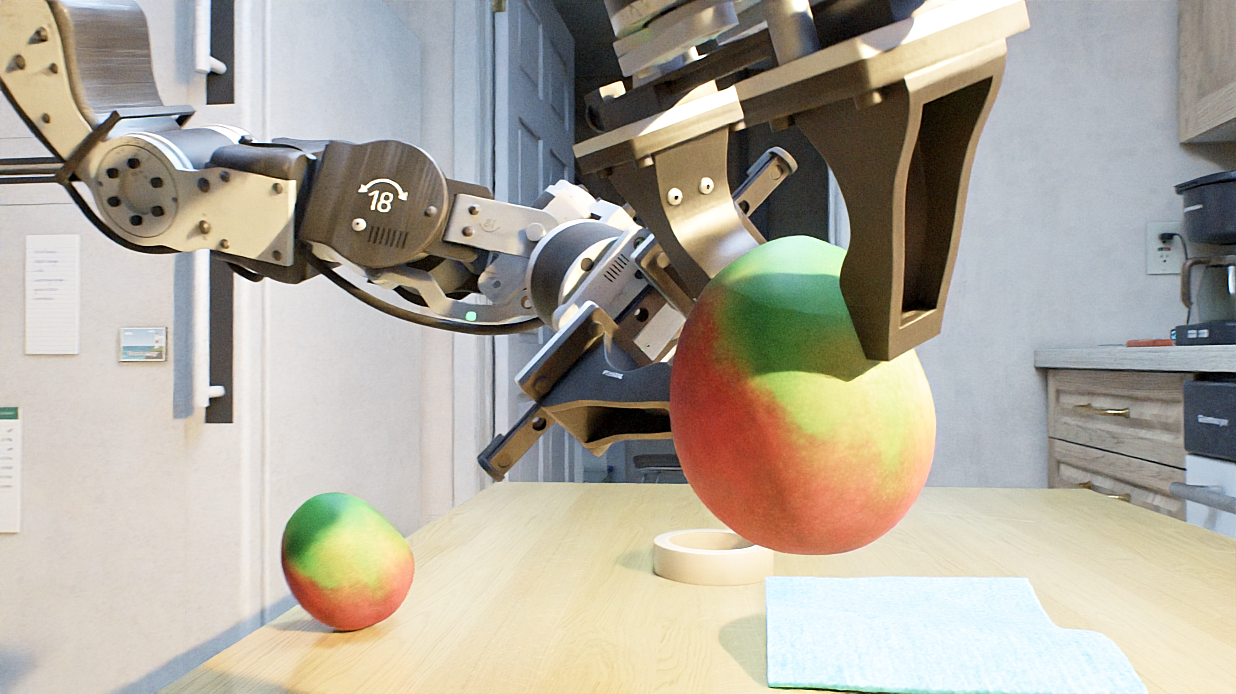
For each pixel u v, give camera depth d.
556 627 0.551
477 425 2.129
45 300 1.382
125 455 1.367
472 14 2.129
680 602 0.607
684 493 1.096
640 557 0.745
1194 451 1.301
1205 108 1.816
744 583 0.654
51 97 0.454
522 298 0.424
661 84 0.254
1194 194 1.749
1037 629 0.483
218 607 1.345
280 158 0.432
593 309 0.326
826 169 4.578
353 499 0.543
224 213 0.444
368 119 1.810
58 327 1.379
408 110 2.042
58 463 1.381
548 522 0.904
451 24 2.147
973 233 1.988
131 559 1.364
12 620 1.389
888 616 0.509
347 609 0.523
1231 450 1.206
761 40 0.213
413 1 2.160
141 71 0.492
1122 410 1.567
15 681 1.387
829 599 0.603
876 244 0.195
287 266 0.447
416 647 0.514
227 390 1.346
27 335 1.386
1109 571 0.694
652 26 0.225
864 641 0.473
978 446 1.982
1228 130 1.808
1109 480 1.656
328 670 0.476
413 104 2.075
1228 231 1.698
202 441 1.351
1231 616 0.573
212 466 1.349
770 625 0.495
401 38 1.998
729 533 0.730
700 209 0.278
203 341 1.292
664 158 0.264
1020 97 1.978
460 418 2.122
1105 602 0.606
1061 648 0.453
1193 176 1.930
